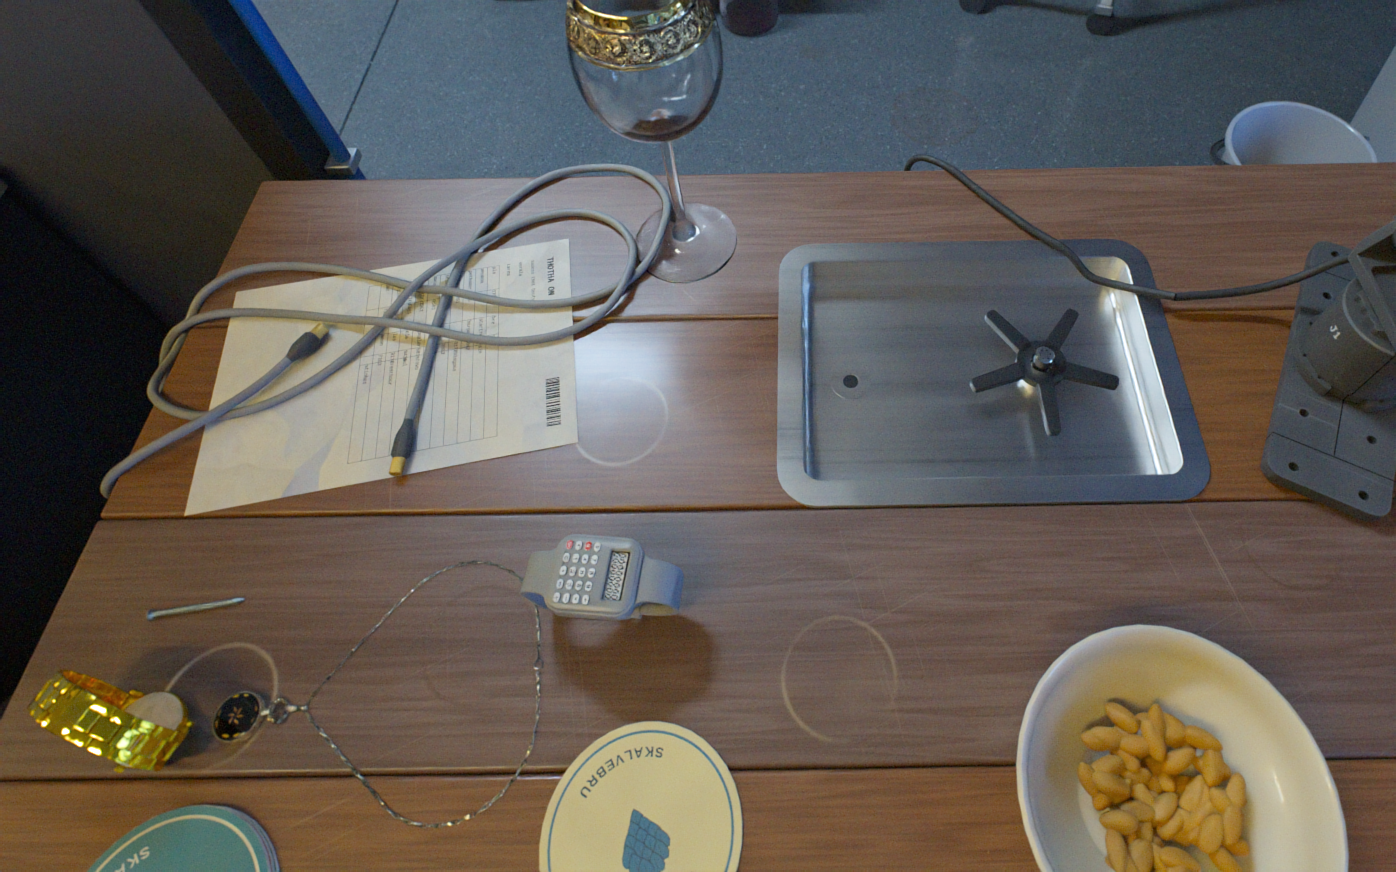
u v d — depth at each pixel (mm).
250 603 475
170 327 1034
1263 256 609
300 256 618
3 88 726
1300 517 498
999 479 511
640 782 421
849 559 486
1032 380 557
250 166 807
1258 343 567
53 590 857
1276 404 532
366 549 492
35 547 839
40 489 845
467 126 2024
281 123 768
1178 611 468
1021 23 2225
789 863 403
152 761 398
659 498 509
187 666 456
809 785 421
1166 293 573
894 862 402
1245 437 528
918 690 446
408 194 652
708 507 506
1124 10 2252
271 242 626
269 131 768
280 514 506
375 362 565
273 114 757
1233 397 544
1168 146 1961
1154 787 404
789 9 2270
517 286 600
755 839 408
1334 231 622
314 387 554
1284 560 483
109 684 440
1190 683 421
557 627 466
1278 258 608
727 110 2047
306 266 605
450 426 537
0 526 803
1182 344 567
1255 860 385
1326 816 371
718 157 1956
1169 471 535
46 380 854
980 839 407
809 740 433
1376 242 494
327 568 486
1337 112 2020
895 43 2184
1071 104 2046
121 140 777
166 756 407
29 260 838
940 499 504
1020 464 547
